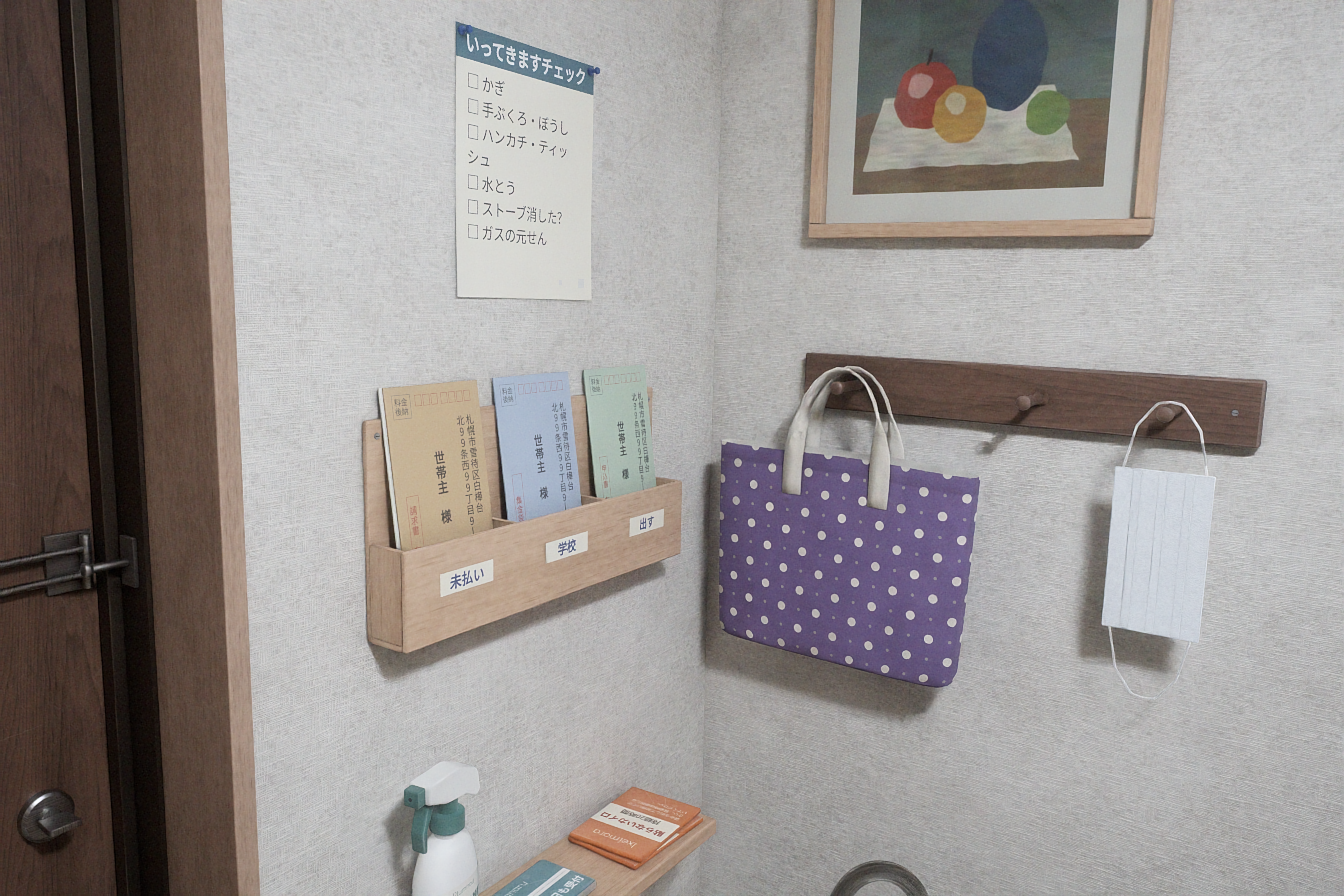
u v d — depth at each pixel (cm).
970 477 118.6
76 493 88.3
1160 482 105.6
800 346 134.1
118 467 88.4
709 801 150.9
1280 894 109.3
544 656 117.9
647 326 128.1
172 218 80.2
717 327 140.9
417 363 97.6
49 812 87.8
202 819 87.9
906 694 131.2
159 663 89.0
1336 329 100.8
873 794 135.5
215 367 79.4
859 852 137.7
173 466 84.1
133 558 87.9
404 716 100.8
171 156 79.3
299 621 89.5
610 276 120.8
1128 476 107.4
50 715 88.4
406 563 91.6
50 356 85.5
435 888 95.9
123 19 80.9
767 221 134.7
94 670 91.2
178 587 85.8
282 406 85.8
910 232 121.5
